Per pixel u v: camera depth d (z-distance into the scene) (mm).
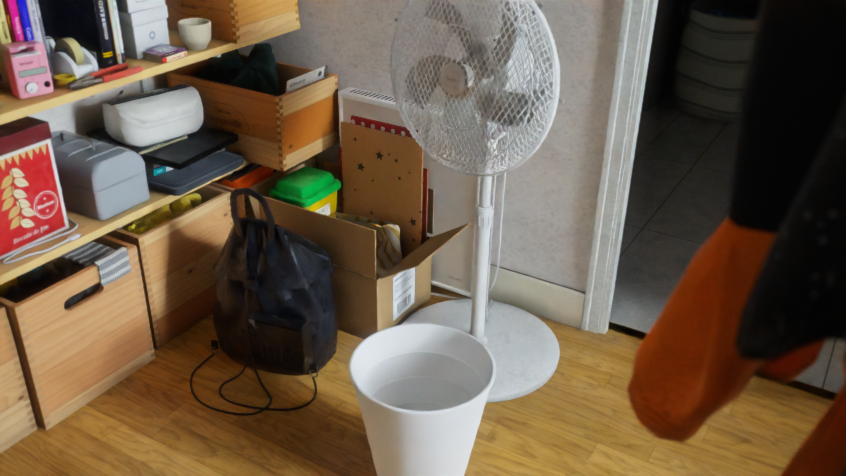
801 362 685
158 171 1916
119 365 1851
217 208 2027
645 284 2279
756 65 513
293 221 1978
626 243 2488
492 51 1578
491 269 2147
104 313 1773
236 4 1898
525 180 1997
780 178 531
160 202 1874
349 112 2115
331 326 1867
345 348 1991
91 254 1785
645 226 2590
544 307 2107
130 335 1856
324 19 2117
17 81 1539
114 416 1762
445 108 1603
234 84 2022
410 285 2072
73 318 1704
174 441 1697
